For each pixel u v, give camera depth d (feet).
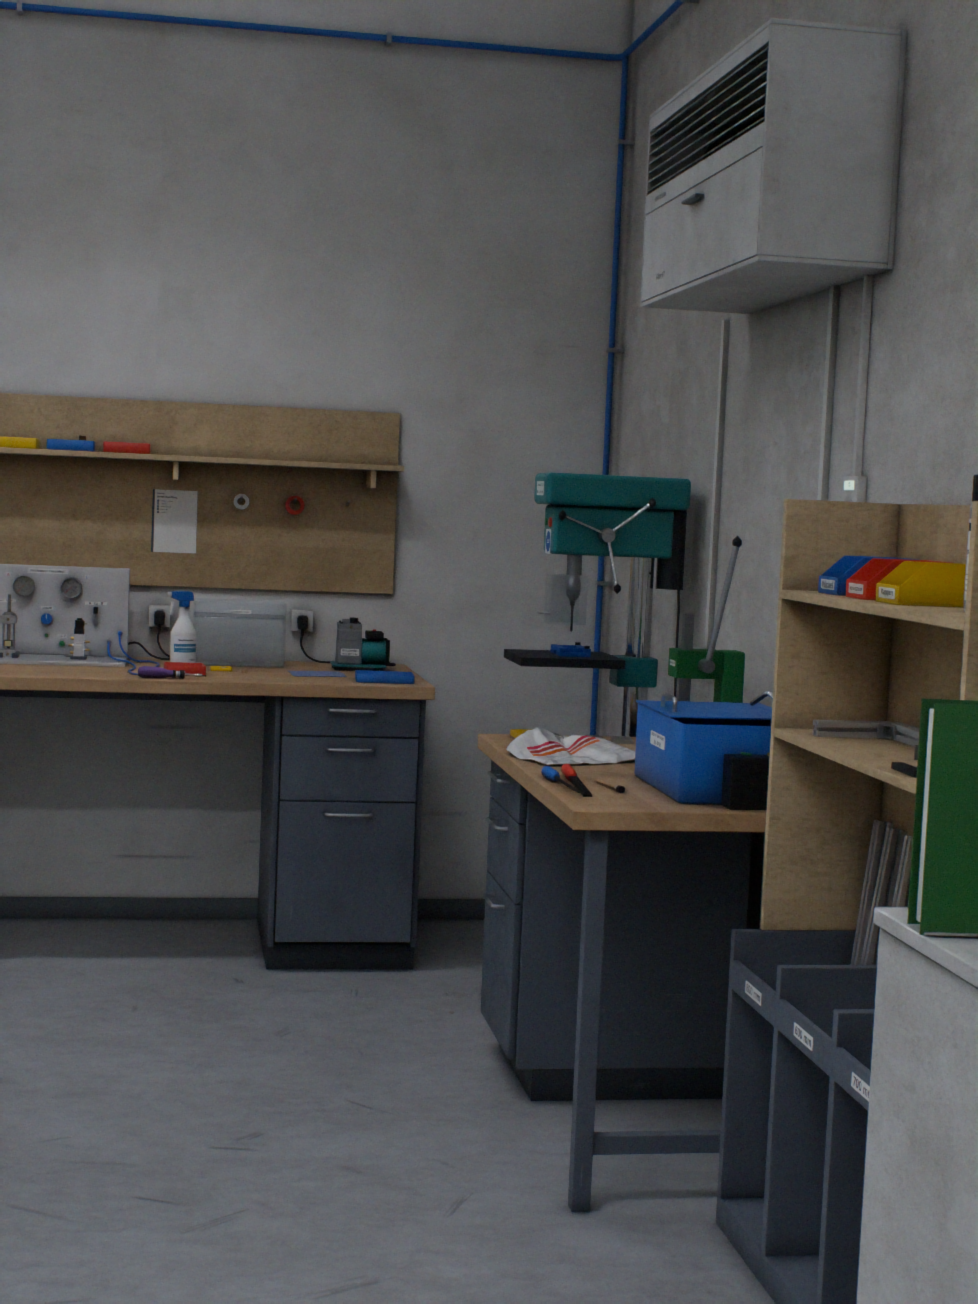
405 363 20.399
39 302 19.686
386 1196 12.569
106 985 17.590
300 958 18.492
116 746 20.237
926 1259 8.097
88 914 20.308
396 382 20.401
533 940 14.595
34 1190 12.404
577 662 16.781
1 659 18.708
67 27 19.487
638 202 19.950
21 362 19.709
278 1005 17.157
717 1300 11.135
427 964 18.915
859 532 12.040
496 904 15.431
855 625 12.092
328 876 18.273
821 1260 10.370
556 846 14.558
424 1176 12.972
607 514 16.925
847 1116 10.287
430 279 20.364
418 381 20.441
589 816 12.134
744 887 14.852
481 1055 15.875
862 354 13.128
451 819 20.943
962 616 9.477
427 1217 12.231
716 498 16.619
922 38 12.339
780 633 12.010
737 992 12.027
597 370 20.769
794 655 12.040
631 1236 12.060
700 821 12.266
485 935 15.916
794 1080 11.269
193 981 17.869
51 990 17.333
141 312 19.873
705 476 17.113
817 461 14.127
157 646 20.216
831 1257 10.346
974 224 11.441
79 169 19.635
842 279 13.379
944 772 8.083
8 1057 15.254
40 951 18.764
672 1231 12.173
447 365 20.479
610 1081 14.807
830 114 12.560
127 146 19.697
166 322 19.927
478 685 20.859
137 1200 12.308
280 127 19.947
